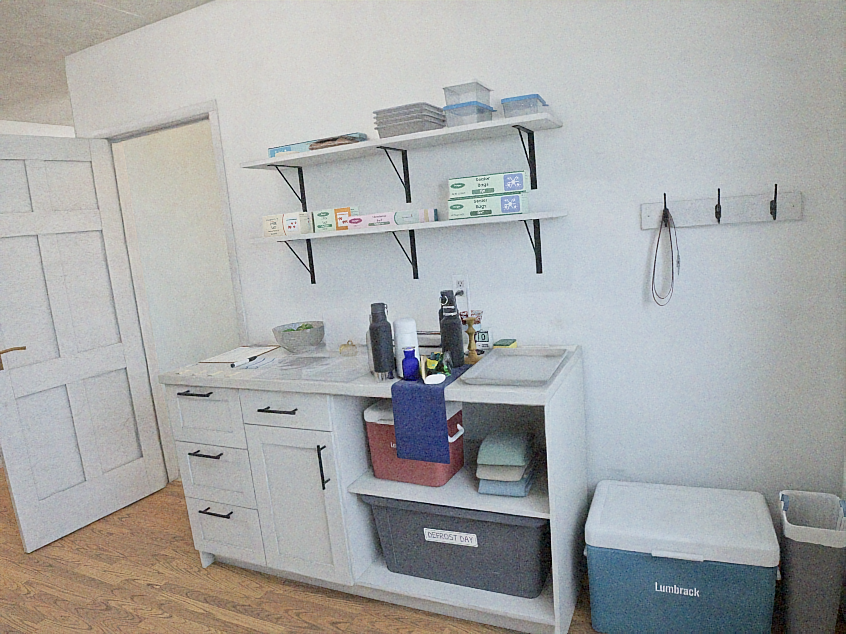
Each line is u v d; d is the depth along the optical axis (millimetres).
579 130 2045
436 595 2007
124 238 3199
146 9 2599
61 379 2858
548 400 1668
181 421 2351
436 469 2005
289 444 2119
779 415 1943
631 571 1807
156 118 2859
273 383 2061
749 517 1799
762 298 1900
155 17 2706
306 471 2119
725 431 2028
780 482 1980
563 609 1854
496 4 2080
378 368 1896
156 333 3509
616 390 2166
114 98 2978
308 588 2300
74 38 2837
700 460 2083
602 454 2236
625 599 1836
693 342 2019
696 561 1715
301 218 2411
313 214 2437
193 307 3780
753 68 1783
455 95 2210
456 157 2257
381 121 2101
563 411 1860
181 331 3687
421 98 2270
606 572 1842
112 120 3014
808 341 1864
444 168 2286
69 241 2900
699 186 1917
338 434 2047
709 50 1826
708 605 1728
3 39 2715
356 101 2391
